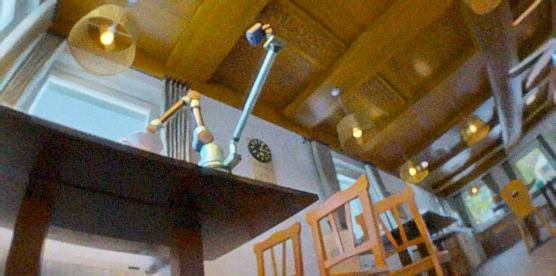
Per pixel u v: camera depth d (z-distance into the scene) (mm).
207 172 648
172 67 2380
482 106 3882
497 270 2235
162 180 638
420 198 5402
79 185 594
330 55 2726
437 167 5614
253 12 2107
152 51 2346
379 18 2452
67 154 498
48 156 489
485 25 2449
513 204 2106
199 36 2190
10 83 1134
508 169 5888
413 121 3808
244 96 2985
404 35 2512
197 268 813
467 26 2612
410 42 2768
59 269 879
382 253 919
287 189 813
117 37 2139
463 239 3714
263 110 3064
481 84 3609
